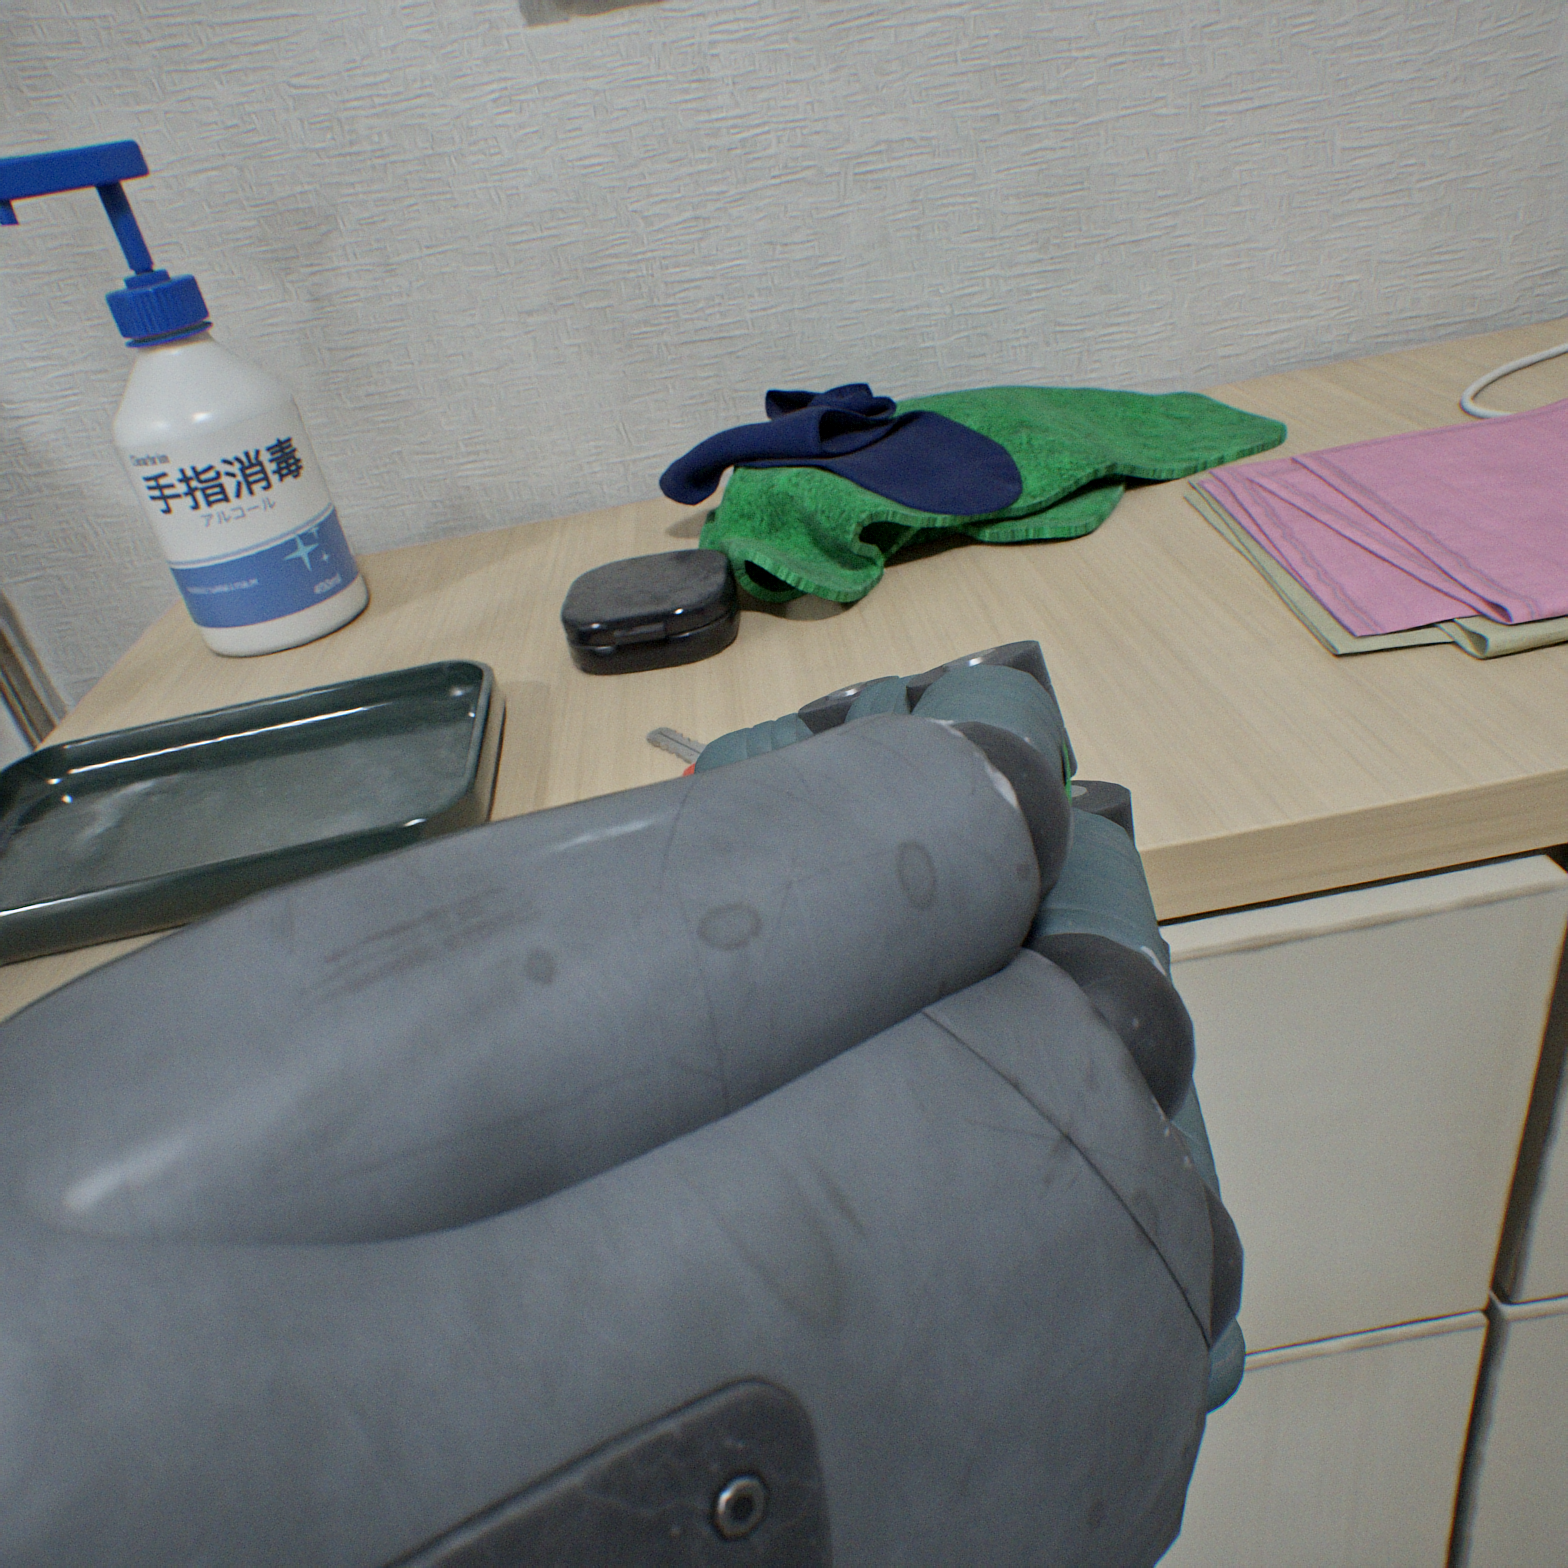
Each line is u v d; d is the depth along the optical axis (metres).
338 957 0.058
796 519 0.461
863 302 0.565
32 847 0.373
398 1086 0.055
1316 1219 0.340
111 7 0.486
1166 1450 0.081
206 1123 0.052
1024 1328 0.069
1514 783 0.279
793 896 0.067
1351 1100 0.316
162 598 0.611
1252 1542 0.429
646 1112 0.061
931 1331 0.065
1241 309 0.581
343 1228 0.053
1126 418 0.531
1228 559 0.410
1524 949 0.294
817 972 0.067
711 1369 0.058
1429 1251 0.352
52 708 0.602
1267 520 0.419
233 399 0.452
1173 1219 0.079
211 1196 0.051
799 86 0.518
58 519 0.586
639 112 0.519
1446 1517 0.429
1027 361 0.585
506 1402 0.053
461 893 0.062
